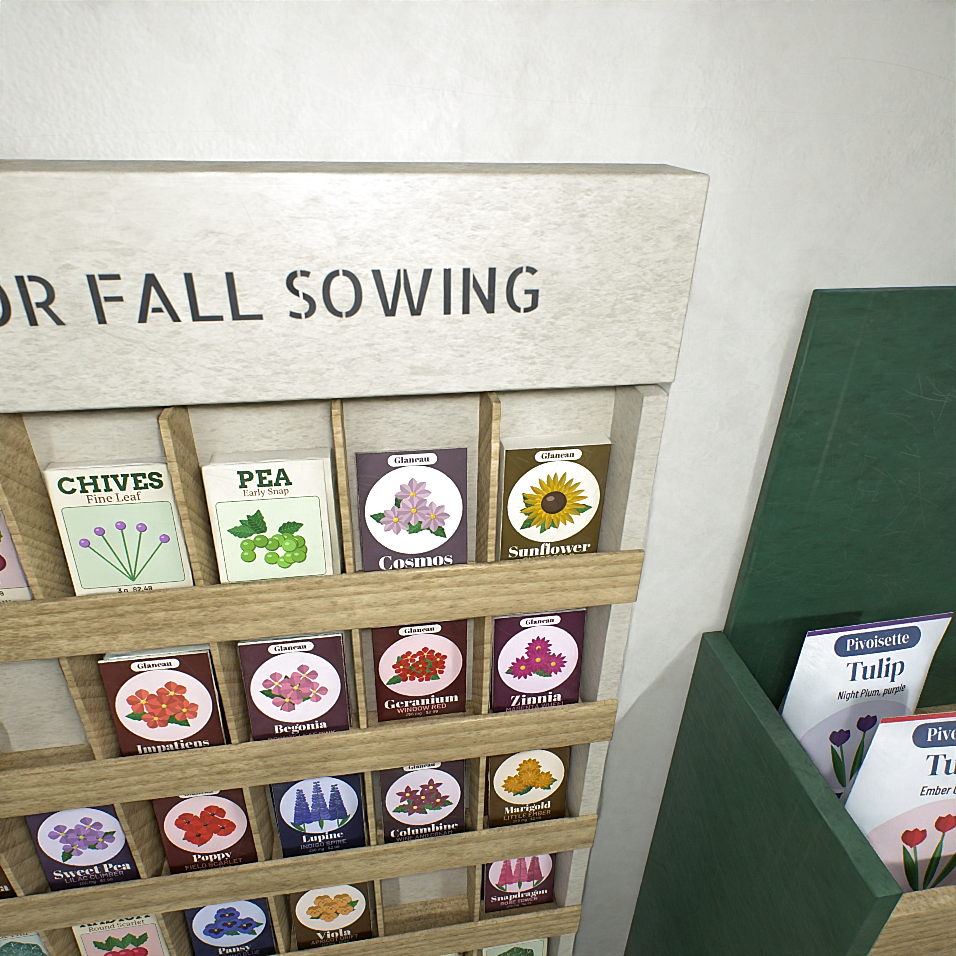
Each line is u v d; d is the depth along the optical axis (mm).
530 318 418
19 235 351
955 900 482
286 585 485
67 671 498
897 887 459
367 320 402
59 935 669
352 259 383
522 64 412
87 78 381
